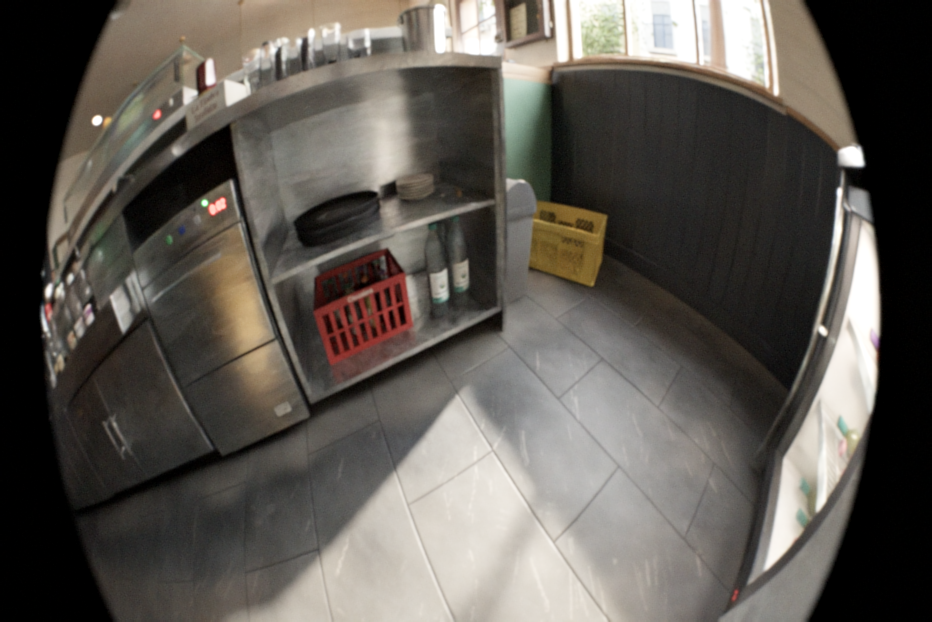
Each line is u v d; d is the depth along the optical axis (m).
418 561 0.551
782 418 0.336
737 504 0.406
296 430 0.855
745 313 0.819
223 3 1.216
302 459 0.766
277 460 0.752
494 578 0.510
